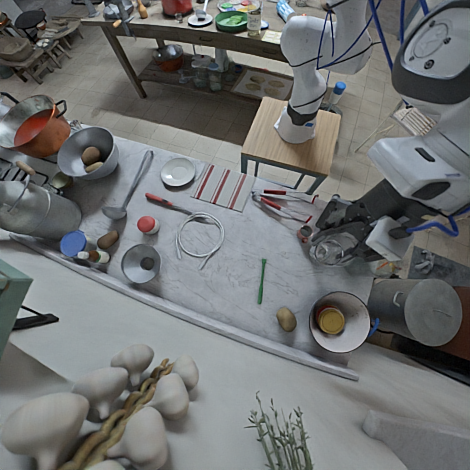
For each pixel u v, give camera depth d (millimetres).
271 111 775
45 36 1893
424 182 124
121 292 539
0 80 2070
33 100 628
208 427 193
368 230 242
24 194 467
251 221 659
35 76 1888
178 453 148
